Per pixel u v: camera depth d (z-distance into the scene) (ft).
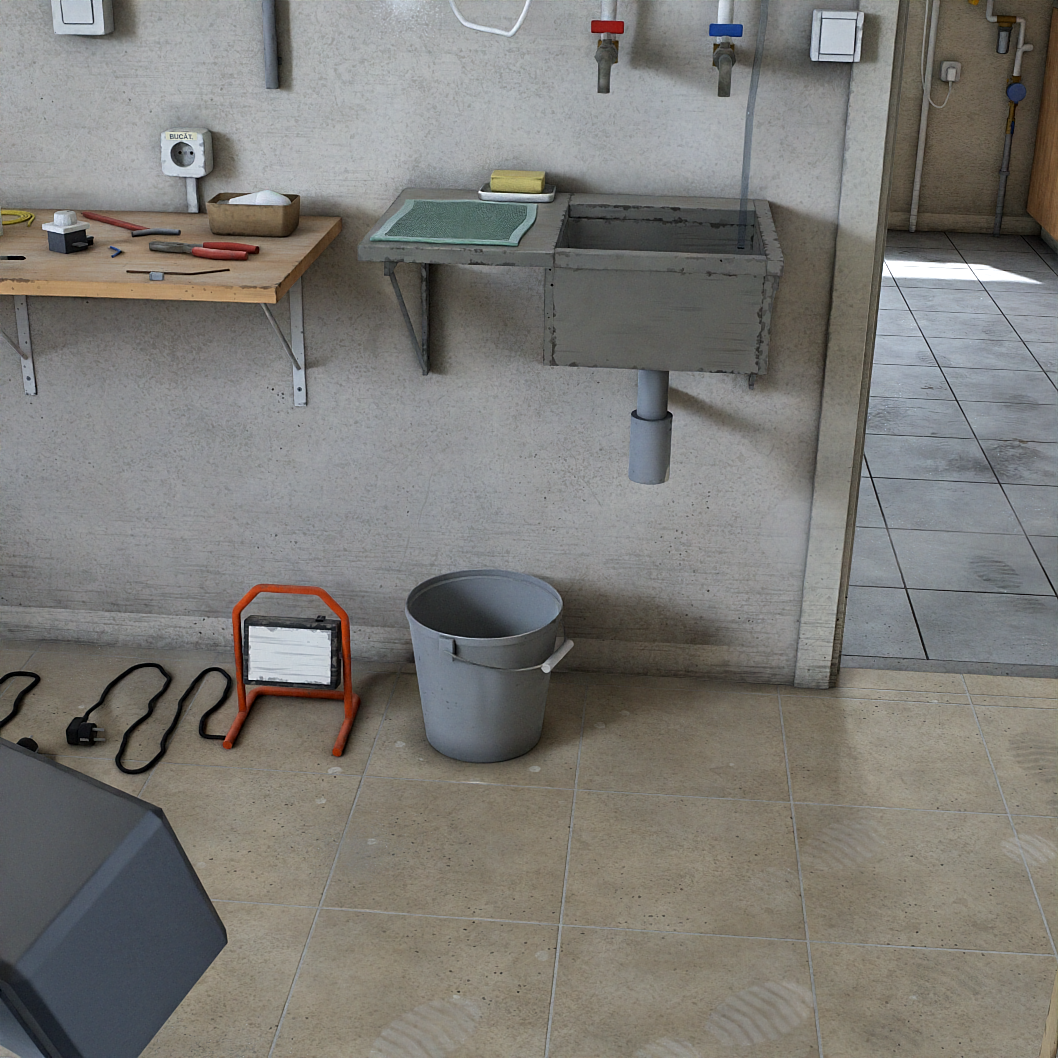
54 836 0.579
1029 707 8.636
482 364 8.244
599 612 8.770
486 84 7.656
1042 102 18.852
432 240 6.756
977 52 18.853
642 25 7.475
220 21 7.649
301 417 8.461
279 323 8.256
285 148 7.876
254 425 8.506
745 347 6.785
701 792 7.814
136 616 9.061
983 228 19.707
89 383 8.496
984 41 18.793
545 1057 6.065
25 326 8.381
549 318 6.814
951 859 7.305
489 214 7.243
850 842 7.427
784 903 6.984
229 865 7.189
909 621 9.597
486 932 6.770
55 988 0.551
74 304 8.319
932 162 19.437
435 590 8.280
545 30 7.526
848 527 8.424
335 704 8.571
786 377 8.118
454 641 7.657
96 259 7.106
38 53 7.792
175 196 8.029
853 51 7.305
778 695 8.735
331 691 8.599
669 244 7.613
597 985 6.459
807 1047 6.127
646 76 7.570
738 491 8.400
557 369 8.217
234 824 7.495
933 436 12.694
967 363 14.563
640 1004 6.353
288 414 8.461
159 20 7.673
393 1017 6.260
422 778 7.898
